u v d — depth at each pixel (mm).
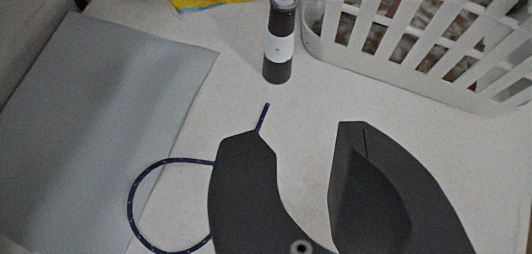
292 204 353
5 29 403
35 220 325
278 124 388
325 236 342
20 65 452
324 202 356
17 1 404
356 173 135
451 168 379
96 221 319
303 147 379
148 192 337
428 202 105
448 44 309
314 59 426
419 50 332
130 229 323
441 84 372
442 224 98
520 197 369
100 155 357
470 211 360
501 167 383
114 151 356
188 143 372
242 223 100
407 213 102
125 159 343
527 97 330
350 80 417
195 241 332
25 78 391
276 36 331
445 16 278
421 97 414
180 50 413
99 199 329
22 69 458
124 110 380
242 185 114
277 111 394
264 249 93
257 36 436
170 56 410
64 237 320
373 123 396
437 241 94
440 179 373
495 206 364
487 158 387
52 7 458
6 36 409
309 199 356
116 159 349
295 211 350
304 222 346
